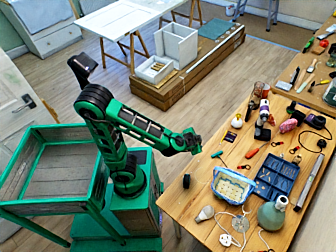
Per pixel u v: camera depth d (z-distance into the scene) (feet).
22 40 11.839
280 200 3.236
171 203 4.024
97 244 5.495
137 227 4.724
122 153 3.244
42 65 11.361
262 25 12.883
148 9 9.433
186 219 3.840
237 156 4.580
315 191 4.452
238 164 4.462
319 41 7.065
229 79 9.994
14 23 10.817
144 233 5.079
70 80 10.463
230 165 4.455
